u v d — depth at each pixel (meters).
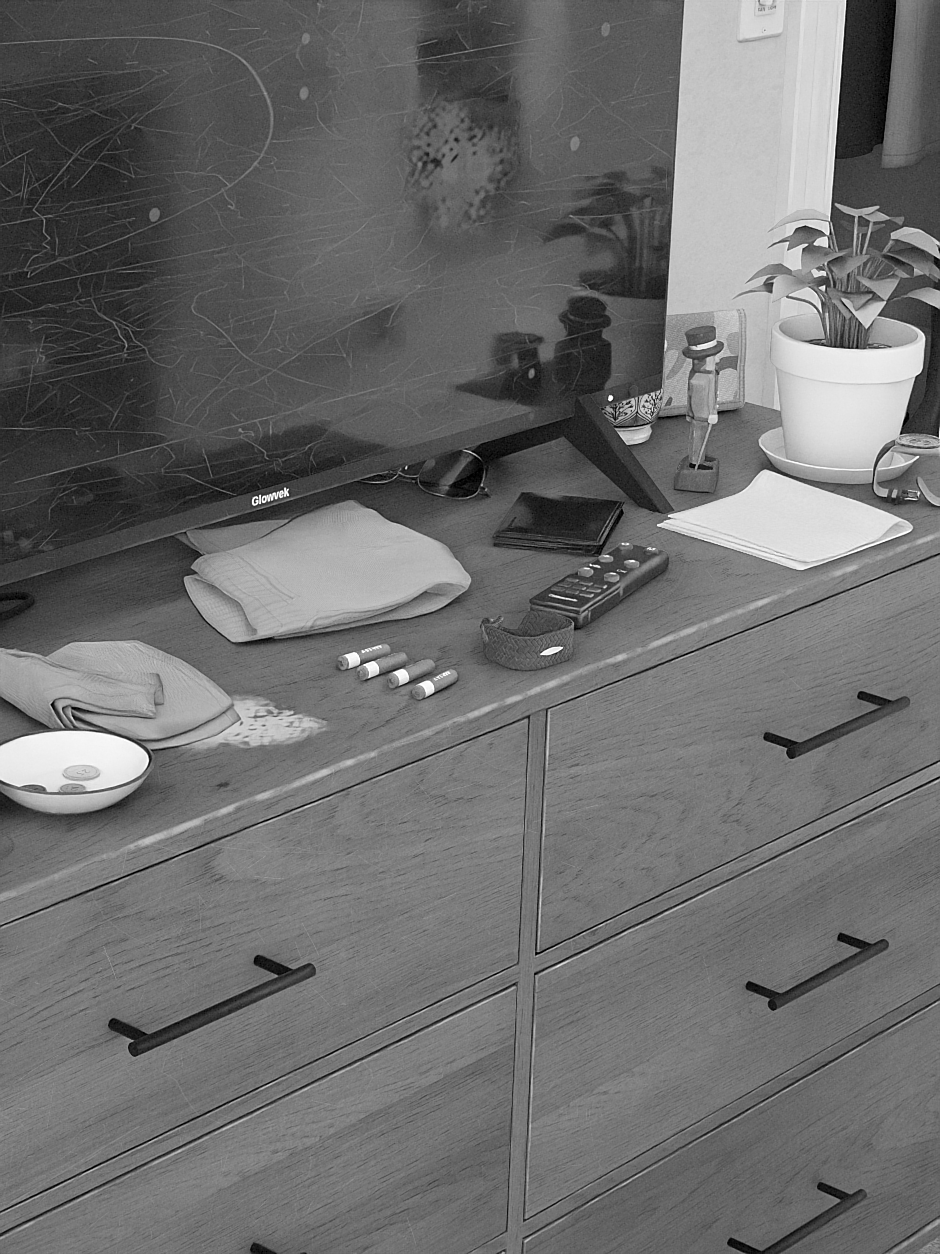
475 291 2.503
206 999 2.041
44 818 1.981
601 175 2.587
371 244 2.396
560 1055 2.366
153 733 2.103
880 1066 2.745
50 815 1.986
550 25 2.490
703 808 2.428
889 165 5.186
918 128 5.195
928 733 2.661
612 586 2.380
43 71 2.106
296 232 2.330
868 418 2.689
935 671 2.643
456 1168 2.301
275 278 2.326
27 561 2.210
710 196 3.026
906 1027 2.762
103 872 1.933
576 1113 2.402
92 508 2.244
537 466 2.719
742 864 2.493
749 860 2.499
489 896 2.247
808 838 2.559
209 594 2.369
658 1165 2.510
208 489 2.329
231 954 2.049
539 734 2.244
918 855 2.701
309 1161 2.167
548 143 2.525
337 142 2.339
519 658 2.251
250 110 2.262
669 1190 2.533
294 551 2.433
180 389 2.280
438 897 2.202
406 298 2.442
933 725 2.664
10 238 2.122
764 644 2.434
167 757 2.081
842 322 2.734
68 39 2.116
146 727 2.111
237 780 2.049
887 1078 2.760
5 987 1.898
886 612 2.559
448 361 2.500
